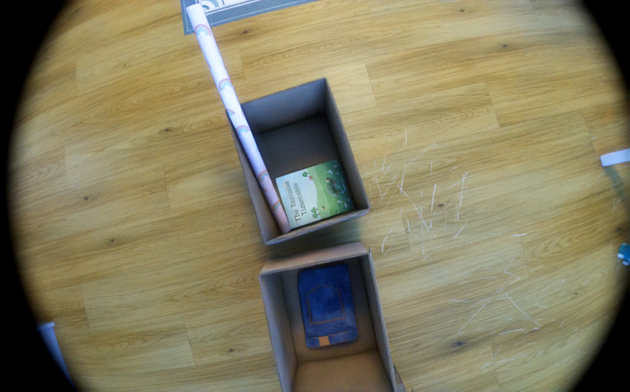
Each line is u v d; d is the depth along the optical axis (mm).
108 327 959
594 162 1005
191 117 1030
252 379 941
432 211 992
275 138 1015
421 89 1034
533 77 1038
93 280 975
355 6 1068
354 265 972
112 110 1036
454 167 1006
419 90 1033
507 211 990
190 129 1026
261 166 817
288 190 987
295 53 1050
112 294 970
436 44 1051
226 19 1065
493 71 1040
